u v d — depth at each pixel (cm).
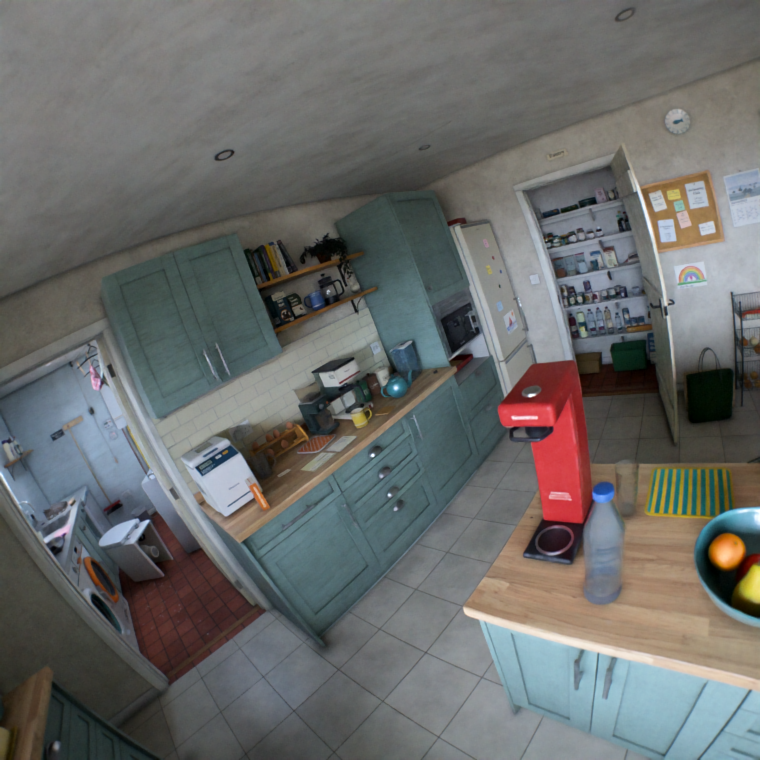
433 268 250.3
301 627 169.1
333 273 262.0
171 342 152.6
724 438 166.3
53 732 57.1
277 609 199.0
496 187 280.8
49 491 321.7
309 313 237.3
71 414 356.1
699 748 40.0
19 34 30.3
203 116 87.2
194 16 46.9
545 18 76.8
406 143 188.4
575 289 345.6
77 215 98.8
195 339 160.6
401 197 232.7
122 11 37.5
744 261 165.2
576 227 313.9
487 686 110.3
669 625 42.2
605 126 193.1
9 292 112.9
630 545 64.2
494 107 157.2
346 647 156.7
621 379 307.0
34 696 60.2
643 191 198.3
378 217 236.9
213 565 267.8
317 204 255.0
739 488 57.6
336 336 259.2
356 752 95.9
